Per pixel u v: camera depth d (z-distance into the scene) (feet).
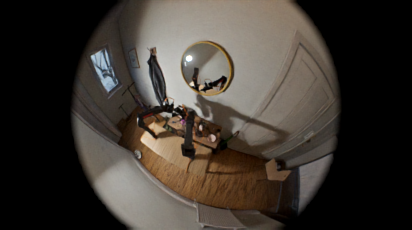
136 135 4.703
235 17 0.813
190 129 1.793
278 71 1.188
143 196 0.959
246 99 2.246
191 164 2.292
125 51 2.546
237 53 1.474
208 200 2.689
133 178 1.432
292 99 1.326
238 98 2.361
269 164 3.162
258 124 2.710
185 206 1.775
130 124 5.159
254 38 1.010
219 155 4.975
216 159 4.762
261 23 0.649
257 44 1.077
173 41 1.736
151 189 1.726
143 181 1.849
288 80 1.126
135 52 2.355
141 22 1.060
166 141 2.699
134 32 1.418
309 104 0.876
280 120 2.026
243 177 3.794
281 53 0.855
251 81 1.798
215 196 2.912
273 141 2.922
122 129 4.368
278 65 1.096
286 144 2.511
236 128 3.422
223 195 2.950
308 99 0.844
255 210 1.518
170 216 0.753
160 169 3.635
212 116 3.540
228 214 1.405
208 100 2.977
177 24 1.266
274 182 2.868
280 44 0.728
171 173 3.659
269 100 1.797
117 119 4.176
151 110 1.977
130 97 5.532
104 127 2.034
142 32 1.476
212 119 3.695
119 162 1.388
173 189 2.947
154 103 5.635
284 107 1.661
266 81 1.559
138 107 6.727
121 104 4.494
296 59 0.646
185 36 1.546
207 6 0.747
